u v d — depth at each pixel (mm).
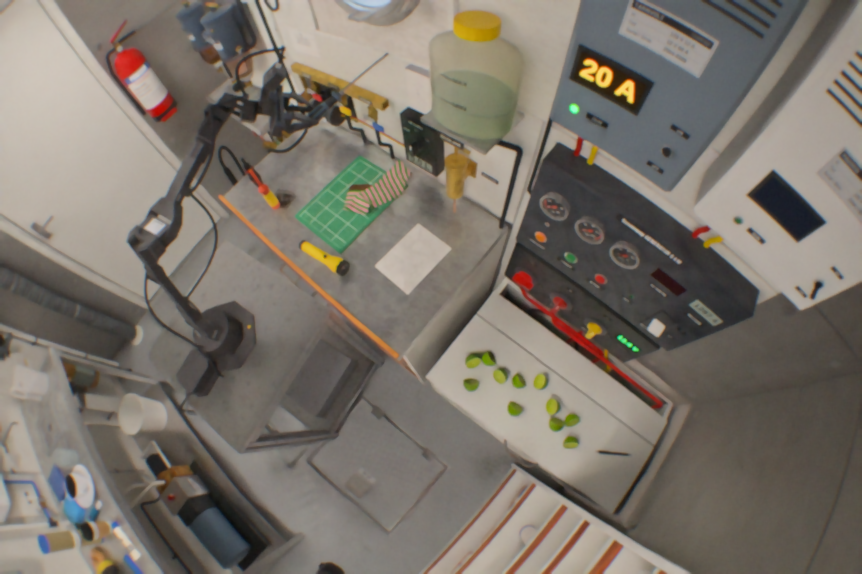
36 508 564
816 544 243
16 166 761
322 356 1507
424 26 579
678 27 228
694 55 239
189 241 1972
